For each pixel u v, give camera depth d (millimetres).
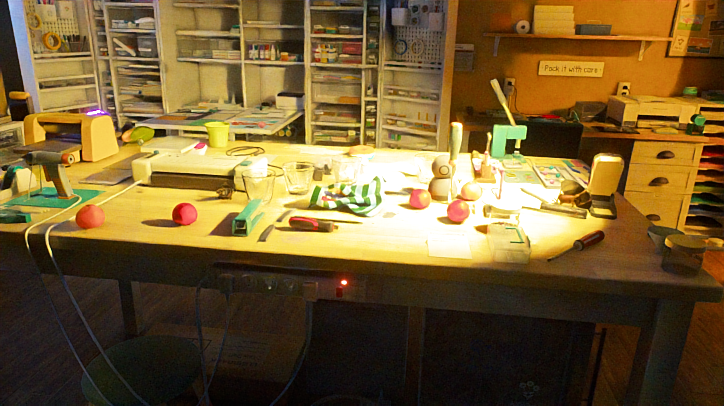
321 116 3666
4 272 2881
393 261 1045
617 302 1052
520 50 3725
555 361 1473
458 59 3773
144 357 1444
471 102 3887
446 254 1077
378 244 1121
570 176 1663
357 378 1936
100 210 1173
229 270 1108
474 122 3363
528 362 1486
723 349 2330
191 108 3649
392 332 1852
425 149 3417
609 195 1392
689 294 980
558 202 1365
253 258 1085
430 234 1179
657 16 3536
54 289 2713
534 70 3754
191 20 3887
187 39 3843
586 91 3751
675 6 3503
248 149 1937
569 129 2896
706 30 3515
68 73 3546
